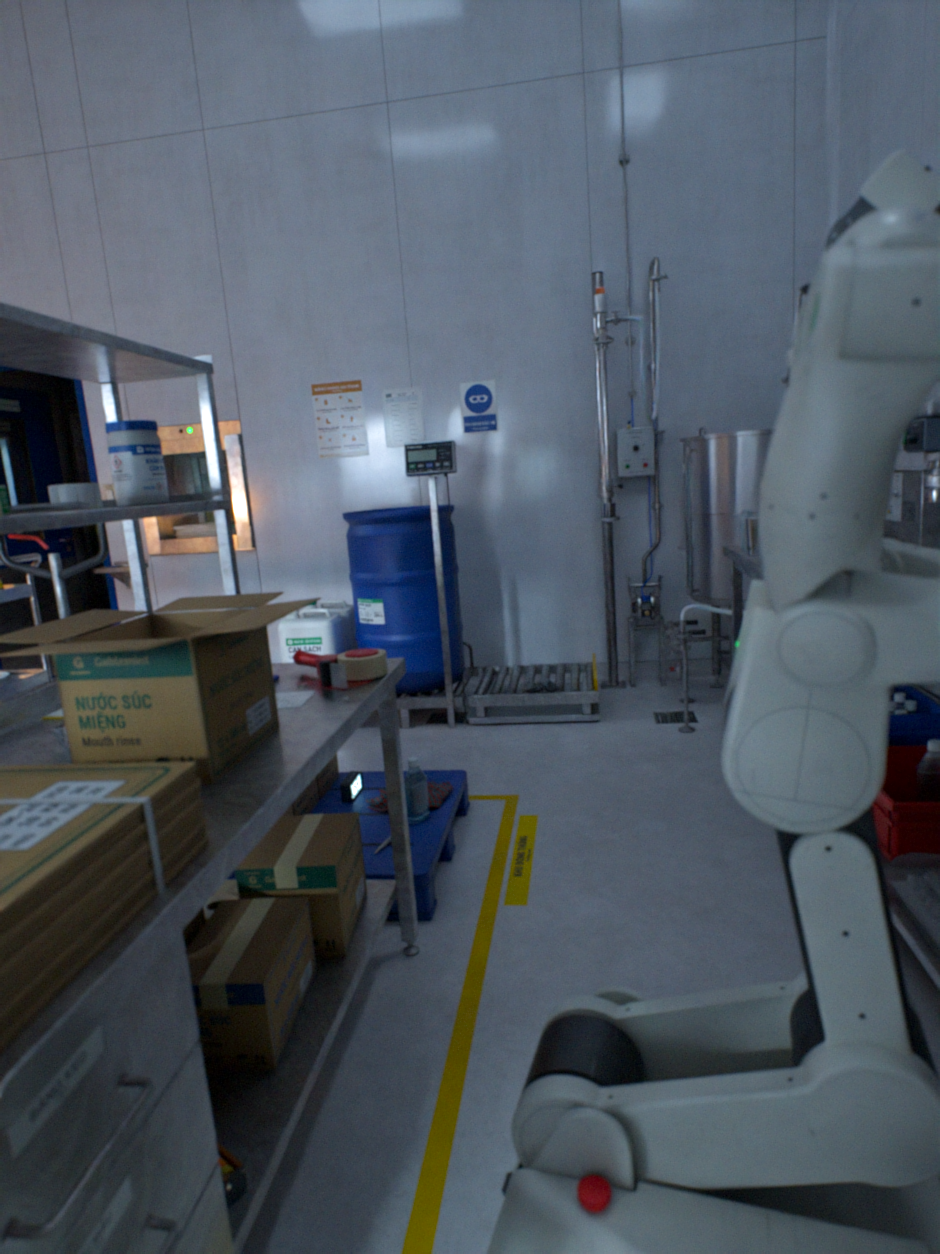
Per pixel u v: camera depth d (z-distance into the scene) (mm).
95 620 1347
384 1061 1702
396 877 2033
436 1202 1359
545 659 4689
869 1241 855
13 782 936
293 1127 1318
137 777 921
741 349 4199
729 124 3994
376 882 2070
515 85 4090
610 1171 940
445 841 2554
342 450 4597
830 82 3895
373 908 1943
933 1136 834
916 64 3013
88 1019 698
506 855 2586
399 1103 1583
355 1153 1472
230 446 4653
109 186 4476
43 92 4420
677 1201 918
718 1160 921
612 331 4268
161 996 868
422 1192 1380
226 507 1909
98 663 1170
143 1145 822
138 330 4621
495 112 4129
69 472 7524
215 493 1900
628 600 4551
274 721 1429
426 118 4180
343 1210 1358
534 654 4692
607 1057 1041
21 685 3100
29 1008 667
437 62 4118
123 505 1800
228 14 4208
